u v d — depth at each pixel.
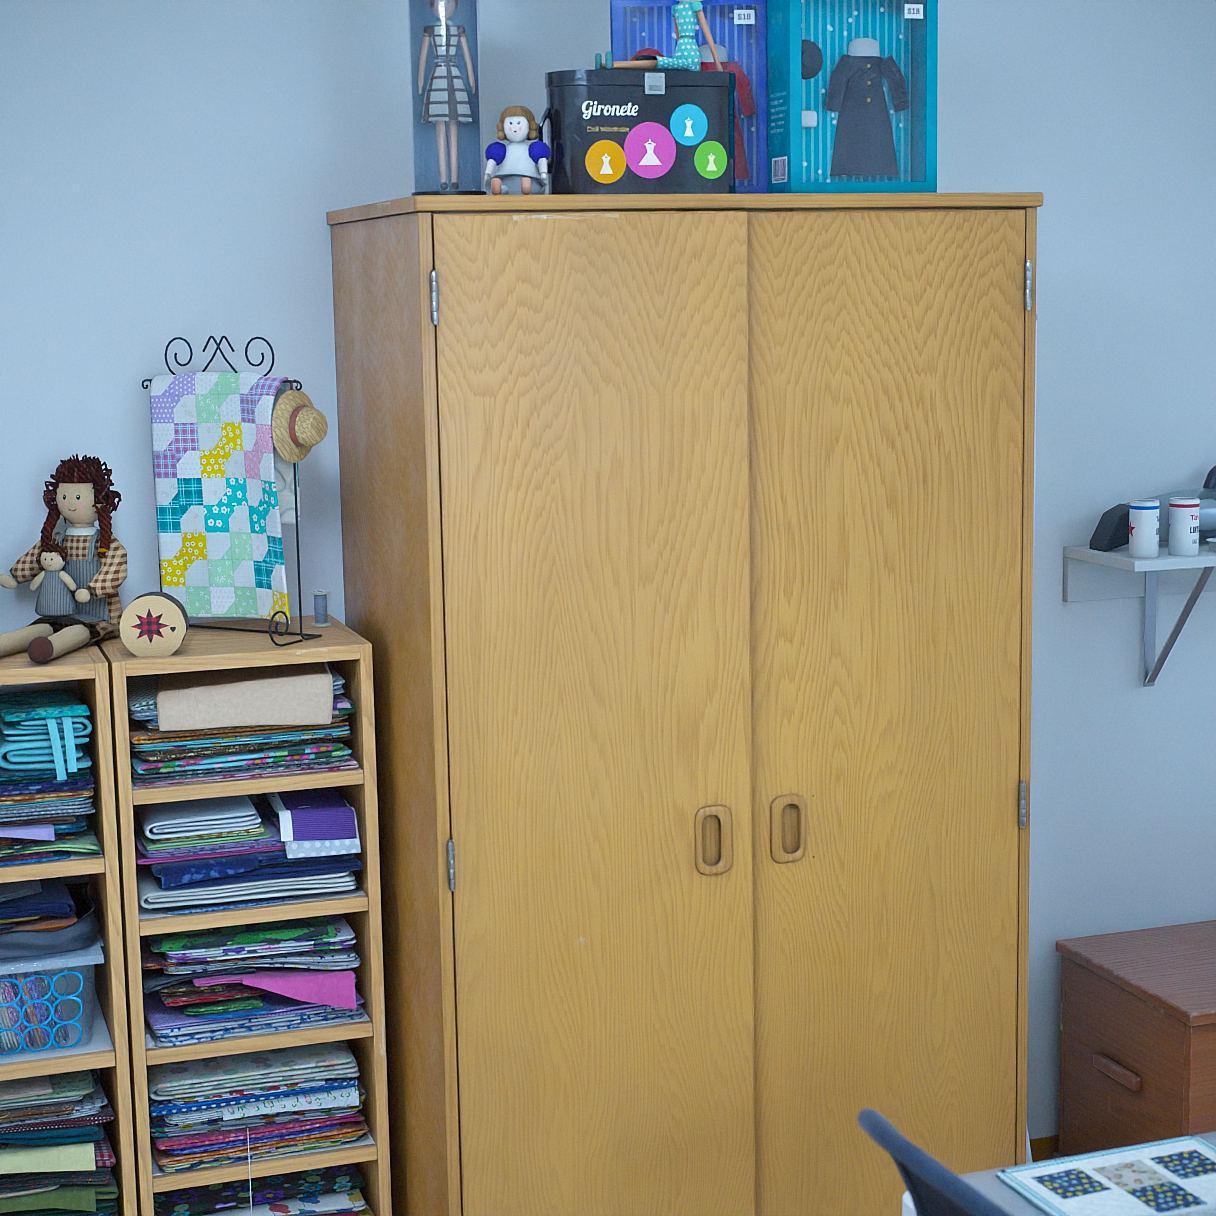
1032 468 3.296
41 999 3.212
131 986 3.224
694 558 3.118
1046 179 3.922
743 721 3.175
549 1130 3.179
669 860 3.173
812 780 3.247
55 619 3.353
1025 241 3.242
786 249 3.117
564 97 3.033
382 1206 3.402
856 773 3.269
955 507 3.262
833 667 3.232
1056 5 3.881
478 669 3.051
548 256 2.996
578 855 3.132
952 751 3.317
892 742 3.282
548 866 3.121
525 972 3.134
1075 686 4.088
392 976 3.422
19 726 3.157
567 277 3.008
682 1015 3.213
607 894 3.153
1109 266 3.988
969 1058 3.403
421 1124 3.290
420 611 3.077
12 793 3.159
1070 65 3.907
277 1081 3.349
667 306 3.054
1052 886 4.132
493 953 3.116
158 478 3.370
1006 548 3.299
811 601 3.206
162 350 3.457
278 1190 3.430
